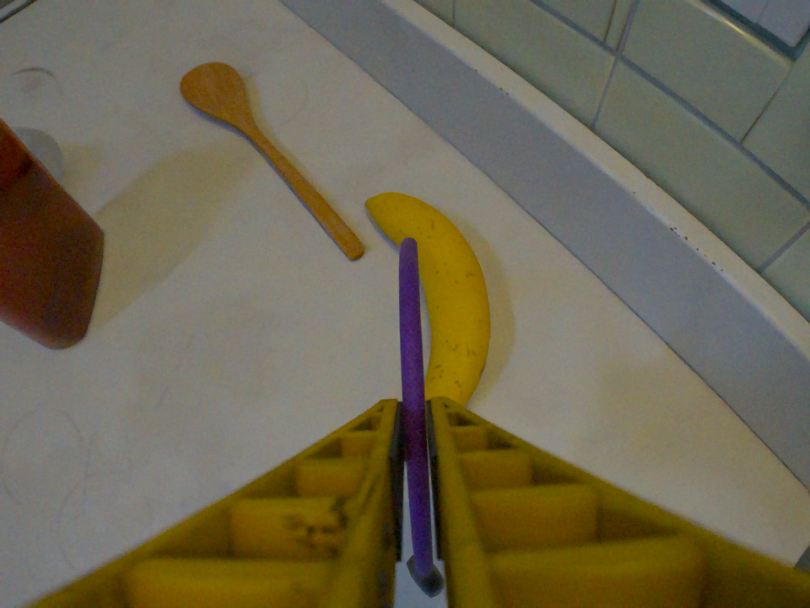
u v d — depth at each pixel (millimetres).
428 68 319
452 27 306
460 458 73
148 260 329
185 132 375
